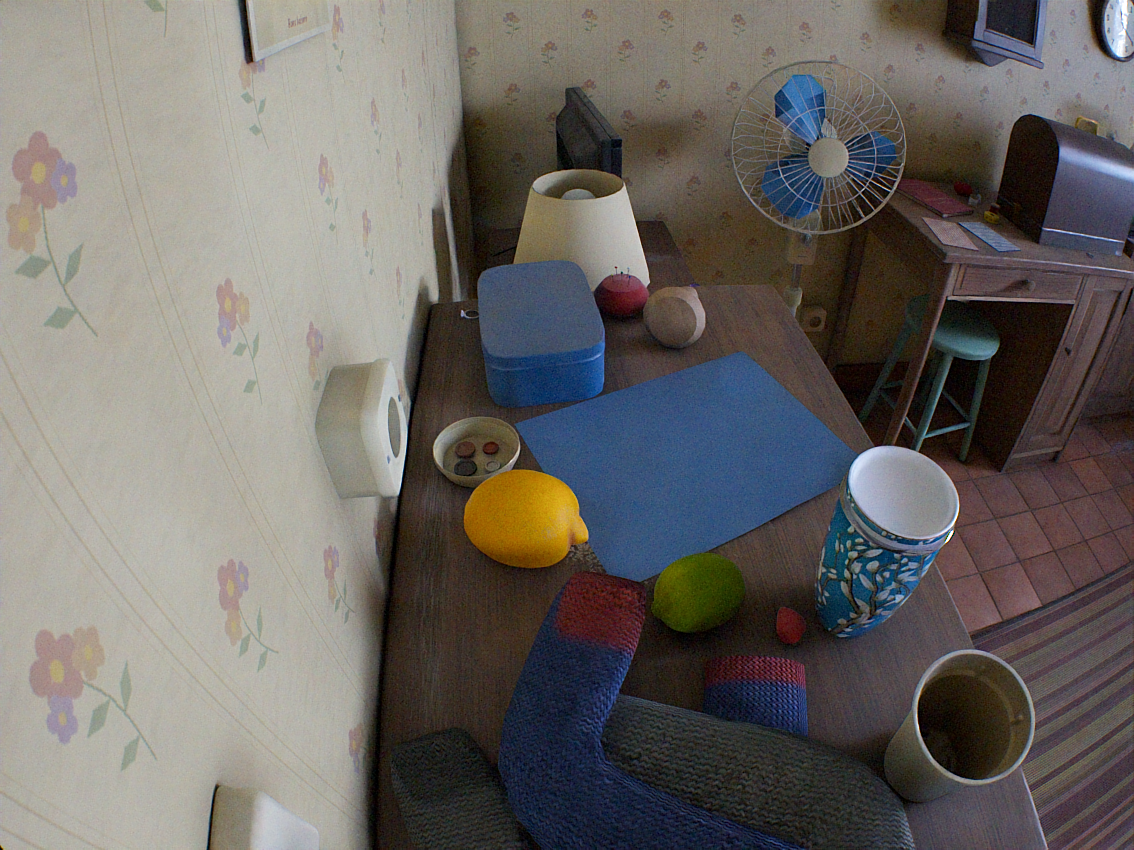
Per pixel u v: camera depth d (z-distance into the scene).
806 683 0.410
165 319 0.192
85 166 0.134
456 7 1.190
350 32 0.419
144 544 0.169
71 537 0.130
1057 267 1.188
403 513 0.543
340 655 0.352
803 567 0.489
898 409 1.482
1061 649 1.198
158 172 0.179
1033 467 1.710
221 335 0.239
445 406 0.653
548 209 0.828
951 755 0.346
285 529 0.296
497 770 0.371
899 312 1.836
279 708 0.251
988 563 1.448
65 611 0.121
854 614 0.395
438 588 0.484
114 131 0.147
